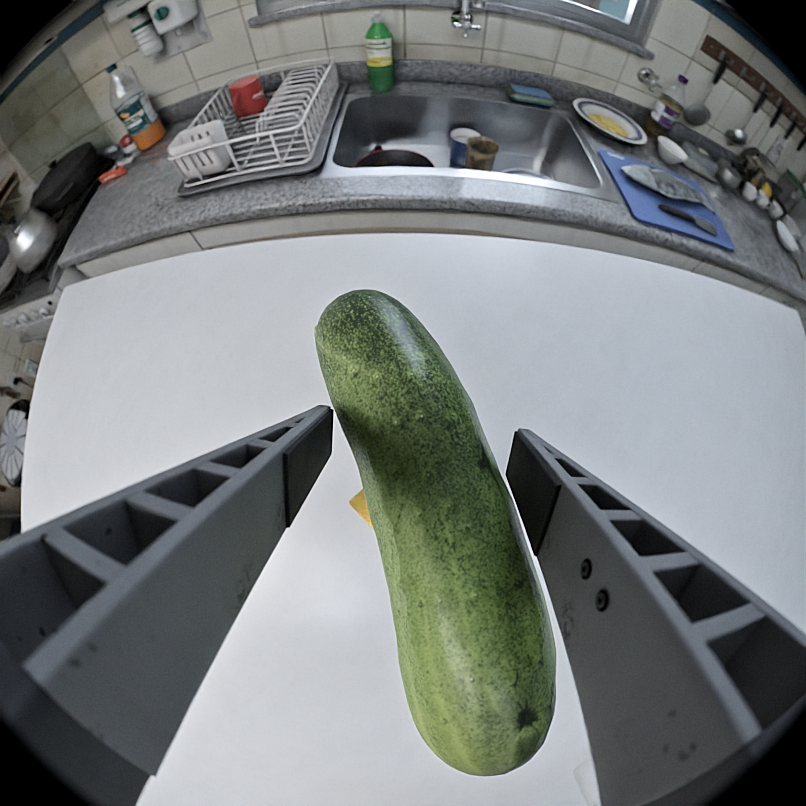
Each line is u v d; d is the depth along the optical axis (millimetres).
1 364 908
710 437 386
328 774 273
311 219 625
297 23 476
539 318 438
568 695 302
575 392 411
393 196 539
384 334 100
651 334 431
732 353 422
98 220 587
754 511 347
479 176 548
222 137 495
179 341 444
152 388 426
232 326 446
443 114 698
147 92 556
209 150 486
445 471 86
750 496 355
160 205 572
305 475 82
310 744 291
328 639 339
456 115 697
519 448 96
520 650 66
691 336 430
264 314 449
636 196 537
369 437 95
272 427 80
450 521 81
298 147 586
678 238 522
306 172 555
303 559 366
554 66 568
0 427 905
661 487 373
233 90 534
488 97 645
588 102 618
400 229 658
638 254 634
